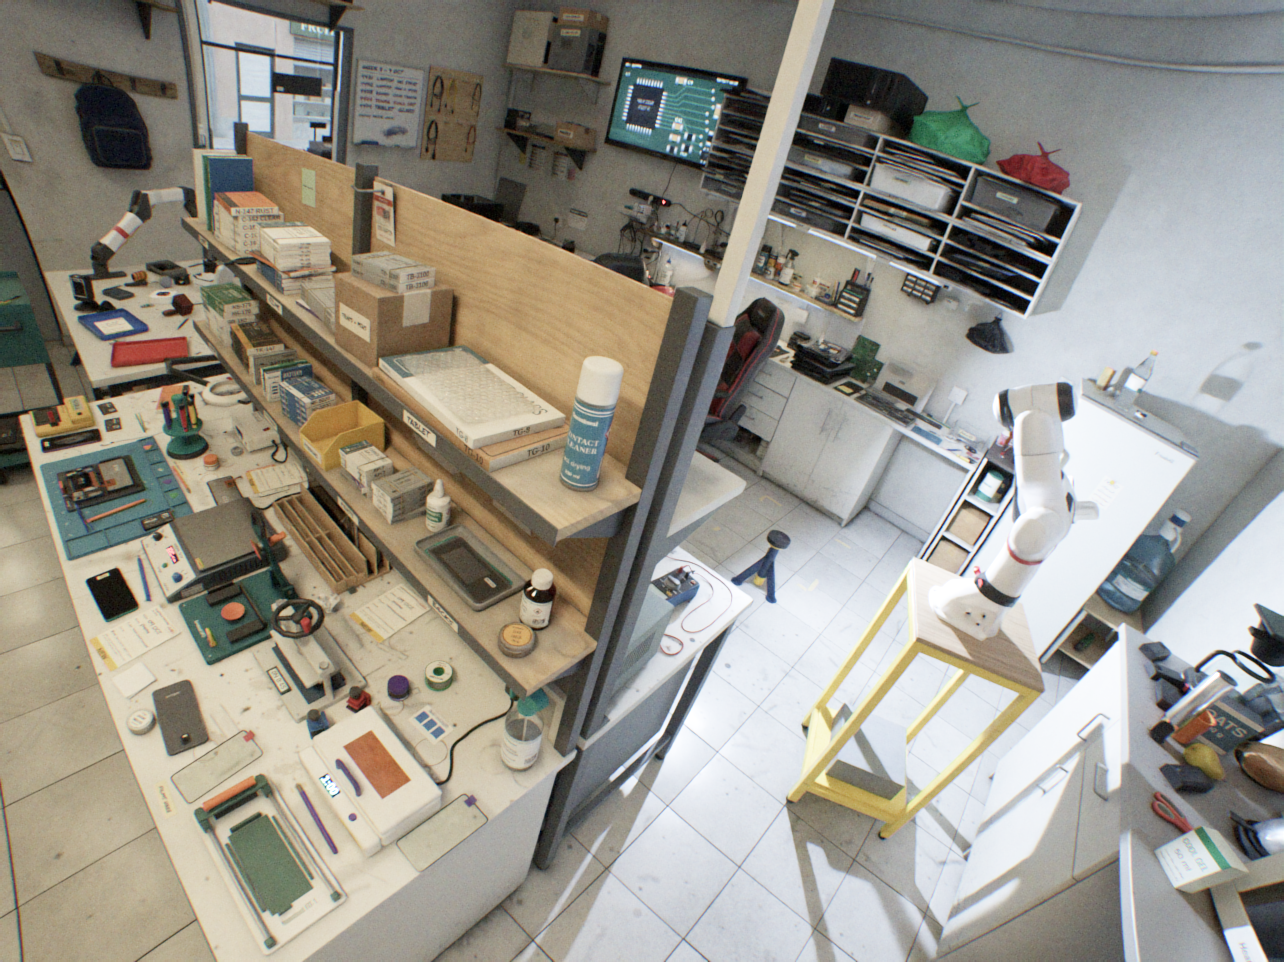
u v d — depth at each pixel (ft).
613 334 2.241
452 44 12.990
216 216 3.661
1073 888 3.614
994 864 4.910
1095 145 7.617
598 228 14.619
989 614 4.703
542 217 15.718
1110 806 3.748
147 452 4.620
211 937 2.134
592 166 14.091
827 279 11.356
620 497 2.220
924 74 8.833
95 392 8.140
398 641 3.809
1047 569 8.419
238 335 4.072
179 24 8.947
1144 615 8.758
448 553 3.023
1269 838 3.221
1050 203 7.675
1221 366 7.437
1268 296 6.871
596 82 13.010
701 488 3.051
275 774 2.834
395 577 4.273
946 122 7.995
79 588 3.346
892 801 5.891
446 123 14.069
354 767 2.824
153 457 4.590
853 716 5.315
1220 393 7.540
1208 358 7.519
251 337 4.090
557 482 2.203
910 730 6.550
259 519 3.315
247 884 2.308
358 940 2.637
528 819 3.692
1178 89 6.814
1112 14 6.975
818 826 5.997
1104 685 5.197
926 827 6.192
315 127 16.329
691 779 6.207
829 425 10.860
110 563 3.587
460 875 3.286
